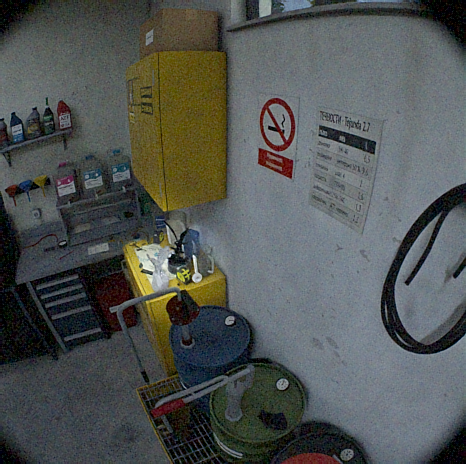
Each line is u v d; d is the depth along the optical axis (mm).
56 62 1428
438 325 481
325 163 710
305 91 684
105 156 2015
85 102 1719
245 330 1323
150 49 931
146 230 2018
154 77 859
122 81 1784
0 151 1367
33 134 1518
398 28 360
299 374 1096
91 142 1900
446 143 385
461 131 344
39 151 1697
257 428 871
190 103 976
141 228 2004
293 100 735
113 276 2244
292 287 1005
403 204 528
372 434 712
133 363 1991
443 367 462
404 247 474
